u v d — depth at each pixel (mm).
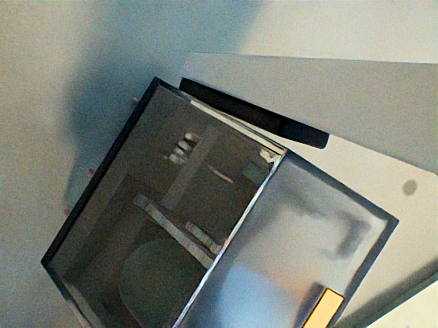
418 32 140
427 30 140
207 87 106
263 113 90
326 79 76
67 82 121
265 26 130
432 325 155
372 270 149
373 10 136
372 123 67
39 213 124
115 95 124
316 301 92
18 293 126
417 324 153
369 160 143
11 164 121
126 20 122
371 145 66
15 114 119
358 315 150
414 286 153
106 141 125
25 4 116
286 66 84
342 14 134
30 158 122
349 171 142
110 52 122
